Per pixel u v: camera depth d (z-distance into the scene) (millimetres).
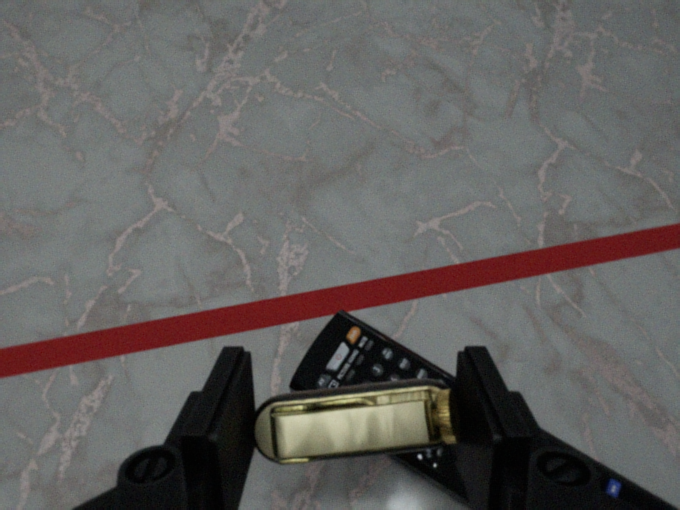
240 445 126
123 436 271
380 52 420
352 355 273
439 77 407
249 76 403
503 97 398
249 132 375
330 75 406
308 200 347
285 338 299
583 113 392
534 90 402
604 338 303
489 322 307
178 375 287
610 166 367
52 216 336
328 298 312
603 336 304
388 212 343
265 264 322
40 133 370
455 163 365
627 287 320
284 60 413
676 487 264
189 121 379
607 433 277
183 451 104
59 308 305
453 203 348
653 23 445
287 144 370
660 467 269
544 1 457
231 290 313
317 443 115
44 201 342
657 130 385
